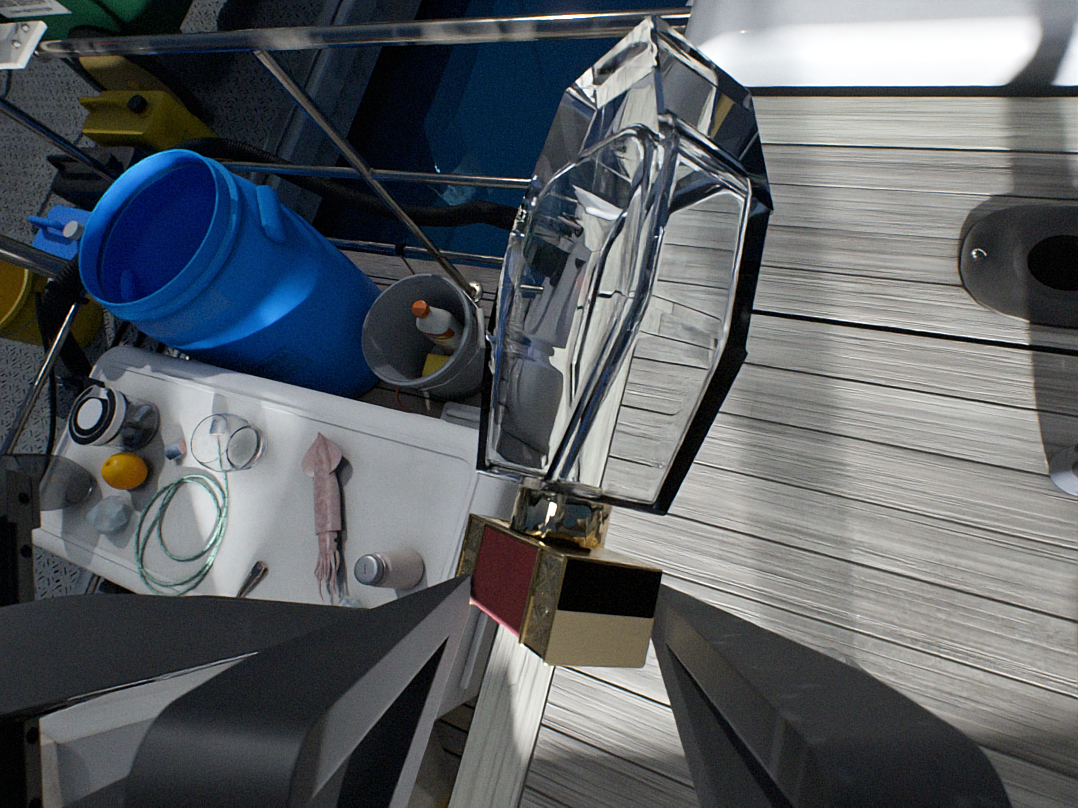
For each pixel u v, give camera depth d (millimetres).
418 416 902
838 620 360
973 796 59
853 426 389
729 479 403
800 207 444
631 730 377
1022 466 354
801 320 420
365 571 708
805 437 396
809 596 368
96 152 1703
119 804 98
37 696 101
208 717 66
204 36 788
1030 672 325
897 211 421
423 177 986
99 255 1088
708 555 393
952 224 406
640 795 366
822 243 431
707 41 480
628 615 116
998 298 381
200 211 1235
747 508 395
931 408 378
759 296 434
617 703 384
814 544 376
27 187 2285
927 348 389
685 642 106
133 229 1149
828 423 394
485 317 1464
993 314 382
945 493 362
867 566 365
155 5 1656
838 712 69
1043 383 363
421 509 830
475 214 1037
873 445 382
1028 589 336
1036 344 370
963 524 356
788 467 394
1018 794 313
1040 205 390
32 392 1140
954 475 363
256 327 1087
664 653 120
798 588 372
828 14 439
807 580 371
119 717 678
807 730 65
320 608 123
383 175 1017
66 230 1606
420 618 103
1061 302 369
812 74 462
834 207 436
